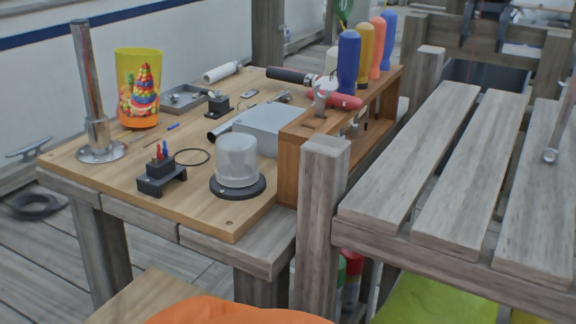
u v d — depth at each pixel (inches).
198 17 141.66
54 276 69.17
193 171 27.99
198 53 146.00
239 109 36.27
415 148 25.77
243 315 14.00
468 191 22.04
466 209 20.74
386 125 35.00
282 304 27.09
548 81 76.28
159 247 75.51
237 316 14.12
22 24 94.94
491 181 22.87
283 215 25.52
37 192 86.28
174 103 36.98
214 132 30.70
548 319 18.00
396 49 178.77
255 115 30.97
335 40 183.63
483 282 18.76
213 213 24.33
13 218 81.29
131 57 30.19
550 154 25.48
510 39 79.71
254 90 39.45
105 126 28.70
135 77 30.75
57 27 101.99
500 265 18.13
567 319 17.60
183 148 30.51
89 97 27.59
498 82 109.09
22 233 77.75
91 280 34.36
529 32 77.84
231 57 161.84
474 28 81.84
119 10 115.42
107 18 112.92
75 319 62.22
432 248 19.34
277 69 39.41
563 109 23.26
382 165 24.04
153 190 25.29
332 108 26.97
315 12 208.61
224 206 24.89
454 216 20.26
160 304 23.96
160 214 25.19
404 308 29.37
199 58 147.04
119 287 34.55
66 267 70.90
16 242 75.69
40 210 80.45
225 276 51.77
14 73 96.15
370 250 20.93
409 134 27.30
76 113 112.17
